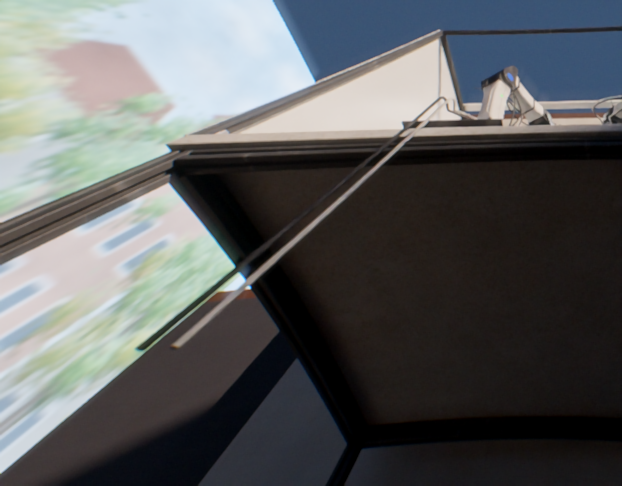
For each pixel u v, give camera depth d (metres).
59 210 0.481
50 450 3.220
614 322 0.807
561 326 0.821
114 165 3.525
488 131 0.582
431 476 1.027
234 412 1.210
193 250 4.076
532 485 0.997
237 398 1.242
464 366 0.901
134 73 3.645
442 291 0.773
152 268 3.789
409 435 0.989
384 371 0.909
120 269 3.593
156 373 3.607
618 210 0.648
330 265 0.734
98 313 3.496
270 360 1.329
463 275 0.748
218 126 0.650
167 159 0.574
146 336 3.799
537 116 1.123
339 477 0.942
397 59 1.170
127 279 3.639
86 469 3.081
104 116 3.471
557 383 0.926
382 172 0.620
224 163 0.584
